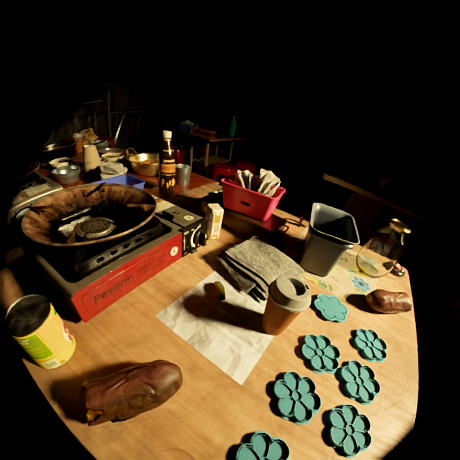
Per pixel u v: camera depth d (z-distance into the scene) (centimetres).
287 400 32.1
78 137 110.6
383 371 38.8
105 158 100.9
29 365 27.7
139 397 25.1
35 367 27.9
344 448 26.8
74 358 30.8
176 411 28.6
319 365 37.7
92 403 22.6
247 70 361.5
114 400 23.8
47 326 24.8
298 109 445.1
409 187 163.4
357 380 36.4
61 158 95.4
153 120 354.9
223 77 483.2
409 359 41.9
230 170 227.8
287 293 33.0
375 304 48.7
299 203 314.7
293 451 26.9
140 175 98.3
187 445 25.6
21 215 50.3
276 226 62.7
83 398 23.8
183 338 37.5
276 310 35.2
